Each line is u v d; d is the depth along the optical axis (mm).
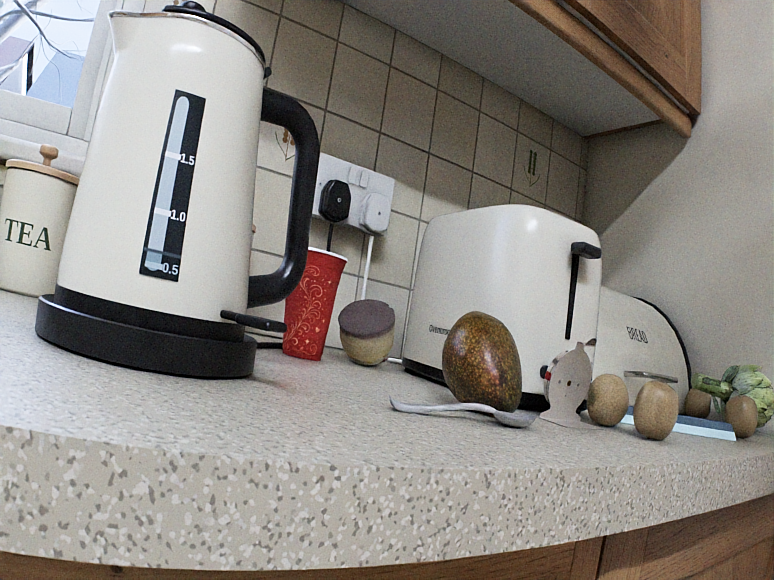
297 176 458
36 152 605
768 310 776
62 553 155
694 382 735
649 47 825
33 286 529
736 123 867
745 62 854
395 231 929
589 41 768
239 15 767
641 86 846
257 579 232
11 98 740
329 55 851
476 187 1022
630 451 382
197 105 335
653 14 843
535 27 815
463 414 427
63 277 319
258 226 799
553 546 341
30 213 522
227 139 353
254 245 797
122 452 167
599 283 592
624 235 1083
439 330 643
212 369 334
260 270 803
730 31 887
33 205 524
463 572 299
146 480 172
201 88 337
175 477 177
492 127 1041
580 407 572
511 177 1071
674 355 860
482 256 588
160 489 174
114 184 315
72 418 177
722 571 526
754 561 586
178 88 330
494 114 1043
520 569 324
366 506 219
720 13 909
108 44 805
